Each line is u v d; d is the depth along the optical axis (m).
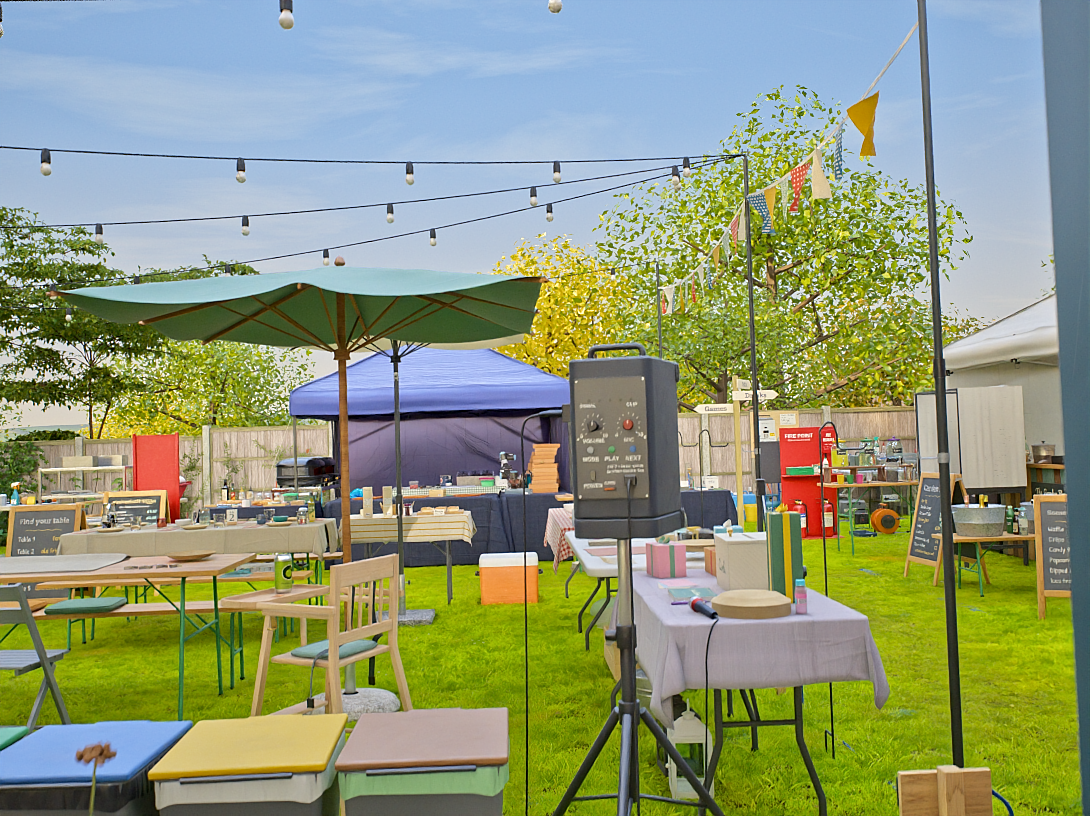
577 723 4.512
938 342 3.082
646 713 2.605
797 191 4.468
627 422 2.472
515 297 4.438
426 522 7.861
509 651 6.060
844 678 2.986
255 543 6.986
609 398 2.501
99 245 15.173
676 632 2.994
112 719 4.877
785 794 3.549
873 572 9.061
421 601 8.115
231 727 2.469
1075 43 0.310
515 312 5.132
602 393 2.506
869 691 4.806
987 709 4.550
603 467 2.500
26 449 15.072
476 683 5.299
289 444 15.248
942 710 4.568
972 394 9.115
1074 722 4.321
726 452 15.444
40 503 9.647
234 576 6.702
